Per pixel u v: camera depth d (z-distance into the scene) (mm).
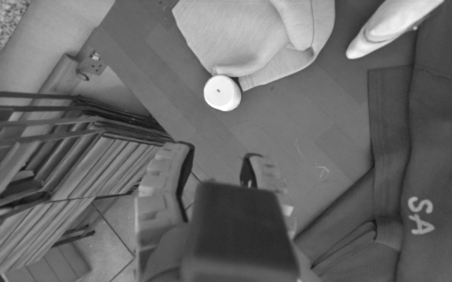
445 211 283
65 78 724
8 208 837
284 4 276
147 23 390
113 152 877
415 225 287
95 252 1588
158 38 387
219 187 56
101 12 674
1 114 537
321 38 298
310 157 337
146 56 395
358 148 320
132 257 1509
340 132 324
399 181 304
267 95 347
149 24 389
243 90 352
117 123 885
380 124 308
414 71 288
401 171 300
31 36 596
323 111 328
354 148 321
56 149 839
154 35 388
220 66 310
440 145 280
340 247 330
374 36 257
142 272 78
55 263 1476
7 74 628
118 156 915
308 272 351
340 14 313
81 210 1165
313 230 333
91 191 983
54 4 577
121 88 1001
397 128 303
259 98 350
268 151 353
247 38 326
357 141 319
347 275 330
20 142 502
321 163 334
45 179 904
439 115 277
